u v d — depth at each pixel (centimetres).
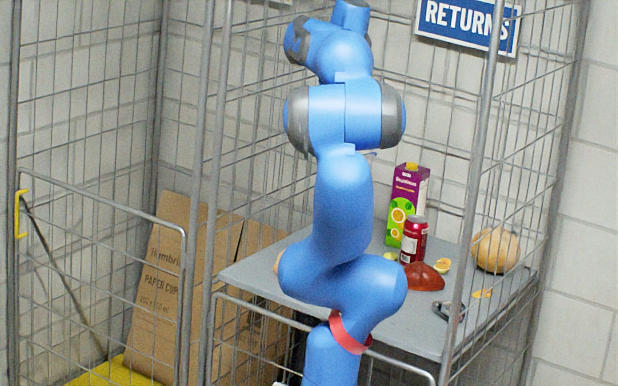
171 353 341.4
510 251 274.8
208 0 241.8
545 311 292.6
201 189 345.7
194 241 259.6
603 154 274.5
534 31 277.2
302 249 202.6
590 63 271.1
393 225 288.1
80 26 305.3
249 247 331.4
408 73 299.1
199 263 339.1
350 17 225.4
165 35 335.1
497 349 302.8
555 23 273.7
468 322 251.1
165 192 347.3
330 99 185.6
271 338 325.5
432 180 302.4
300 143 187.2
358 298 202.1
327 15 281.1
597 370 287.9
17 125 285.6
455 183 298.9
